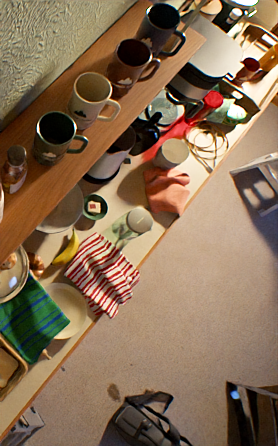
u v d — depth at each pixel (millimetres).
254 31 1266
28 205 618
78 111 603
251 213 2050
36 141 576
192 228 2020
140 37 655
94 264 1030
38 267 1018
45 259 1055
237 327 1870
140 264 1054
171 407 1760
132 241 1073
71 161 643
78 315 990
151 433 1422
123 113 672
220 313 1890
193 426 1737
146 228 942
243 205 2063
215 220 2035
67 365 1810
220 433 1729
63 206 1077
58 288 1009
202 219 2036
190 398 1772
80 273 1014
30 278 986
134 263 1055
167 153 1118
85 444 1711
